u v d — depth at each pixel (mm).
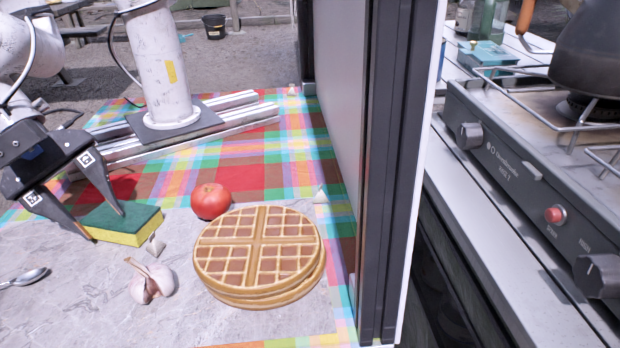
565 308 383
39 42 576
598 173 447
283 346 453
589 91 515
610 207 394
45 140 573
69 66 4092
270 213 602
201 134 886
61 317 499
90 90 3428
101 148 804
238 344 457
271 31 5110
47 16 622
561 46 539
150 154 835
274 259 517
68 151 579
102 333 476
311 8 1037
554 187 426
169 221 656
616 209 391
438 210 614
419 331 745
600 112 547
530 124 559
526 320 373
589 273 350
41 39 583
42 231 647
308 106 1054
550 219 417
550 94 649
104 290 534
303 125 955
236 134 927
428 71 284
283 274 494
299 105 1063
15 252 606
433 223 627
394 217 353
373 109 296
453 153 653
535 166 457
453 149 657
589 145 502
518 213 508
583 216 389
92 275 558
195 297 518
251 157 831
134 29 759
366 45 299
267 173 774
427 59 279
